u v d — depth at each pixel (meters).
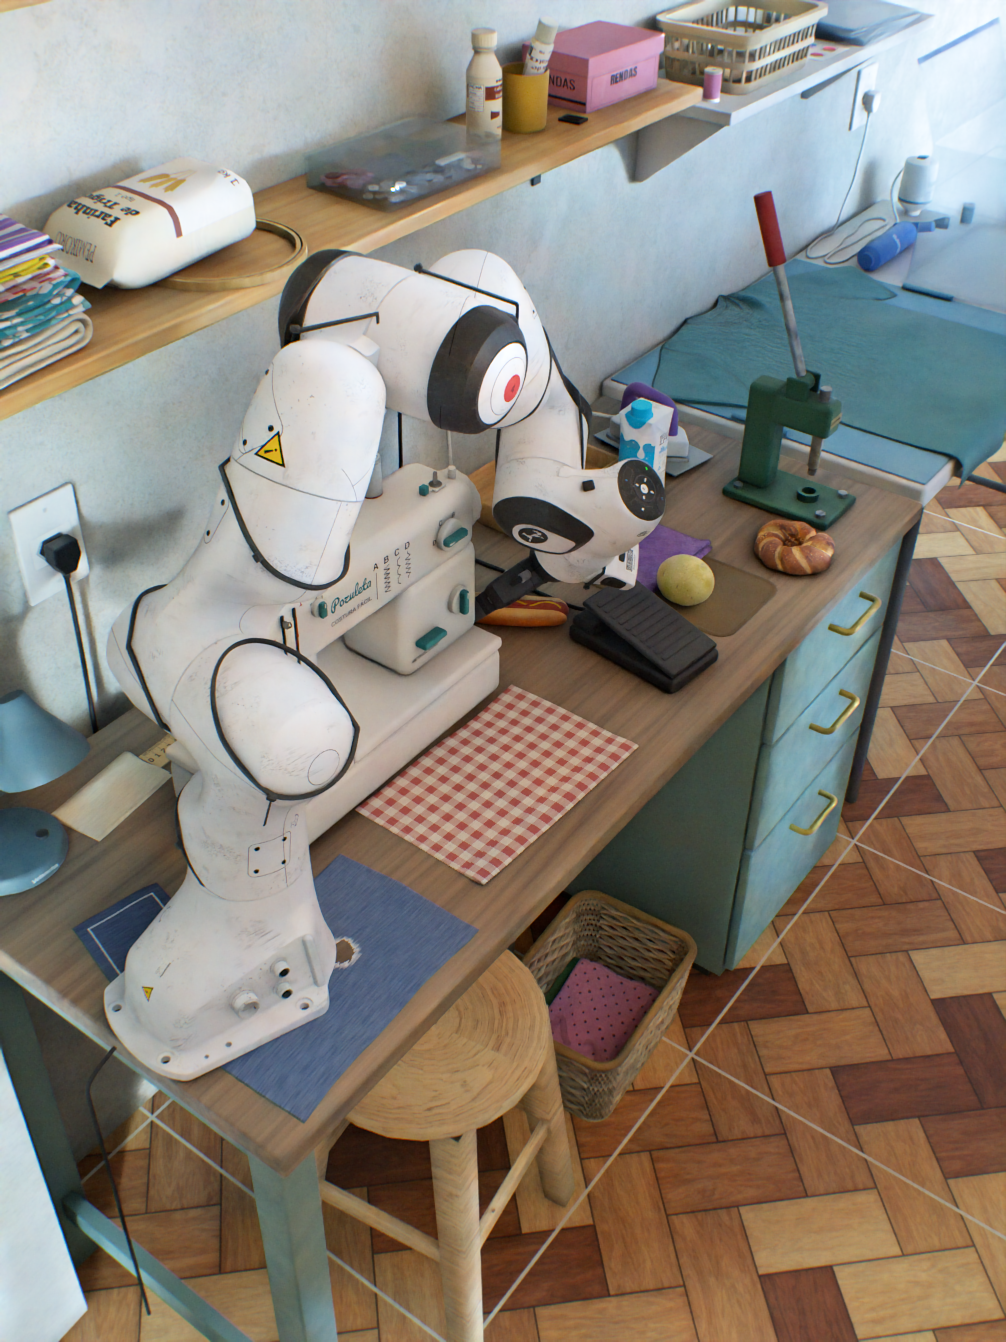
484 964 1.380
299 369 1.045
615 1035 2.133
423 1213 1.962
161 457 1.620
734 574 1.902
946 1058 2.180
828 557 1.899
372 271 1.120
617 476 1.465
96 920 1.399
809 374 1.948
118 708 1.722
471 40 1.664
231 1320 1.839
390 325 1.092
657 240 2.375
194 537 1.717
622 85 1.860
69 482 1.521
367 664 1.599
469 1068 1.611
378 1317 1.844
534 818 1.520
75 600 1.595
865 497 2.070
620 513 1.466
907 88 3.013
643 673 1.710
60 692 1.631
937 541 3.359
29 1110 1.677
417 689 1.564
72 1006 1.319
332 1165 2.020
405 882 1.448
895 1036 2.212
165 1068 1.250
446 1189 1.617
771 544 1.910
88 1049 1.935
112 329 1.286
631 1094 2.121
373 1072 1.268
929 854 2.530
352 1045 1.284
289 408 1.046
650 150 2.193
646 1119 2.087
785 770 2.040
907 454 2.186
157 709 1.136
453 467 1.536
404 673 1.577
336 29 1.589
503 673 1.726
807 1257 1.918
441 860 1.472
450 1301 1.726
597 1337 1.827
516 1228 1.946
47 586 1.540
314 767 1.080
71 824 1.505
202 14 1.429
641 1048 2.086
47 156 1.344
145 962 1.267
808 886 2.464
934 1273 1.902
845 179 2.926
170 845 1.485
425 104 1.761
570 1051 1.991
